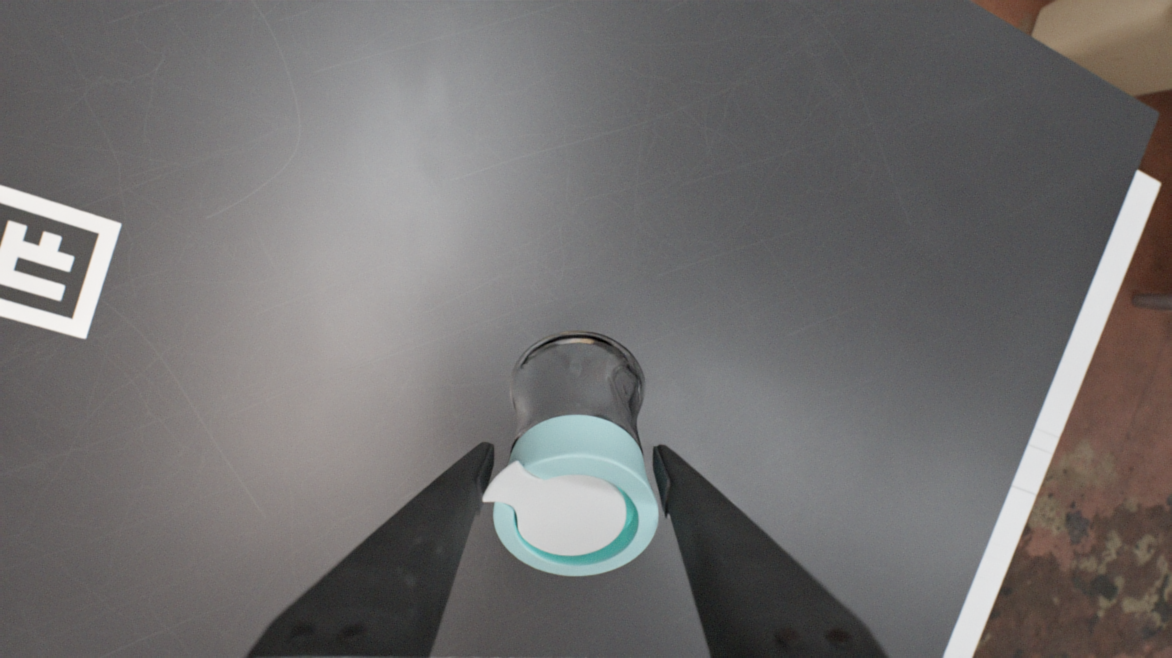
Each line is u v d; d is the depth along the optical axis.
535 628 0.430
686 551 0.151
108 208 0.351
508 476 0.180
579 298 0.412
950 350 0.475
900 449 0.475
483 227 0.394
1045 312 0.489
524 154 0.395
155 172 0.354
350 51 0.368
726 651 0.112
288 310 0.376
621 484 0.183
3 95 0.335
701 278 0.428
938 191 0.458
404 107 0.377
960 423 0.484
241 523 0.383
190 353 0.367
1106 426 1.467
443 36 0.378
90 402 0.359
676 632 0.452
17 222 0.342
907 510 0.482
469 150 0.388
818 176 0.438
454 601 0.416
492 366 0.405
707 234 0.425
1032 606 1.478
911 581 0.490
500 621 0.424
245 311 0.371
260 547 0.387
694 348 0.432
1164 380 1.489
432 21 0.375
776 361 0.446
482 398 0.405
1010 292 0.481
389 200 0.381
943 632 0.501
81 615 0.370
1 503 0.355
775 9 0.419
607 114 0.403
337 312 0.382
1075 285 0.492
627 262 0.416
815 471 0.462
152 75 0.349
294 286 0.375
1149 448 1.501
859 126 0.440
